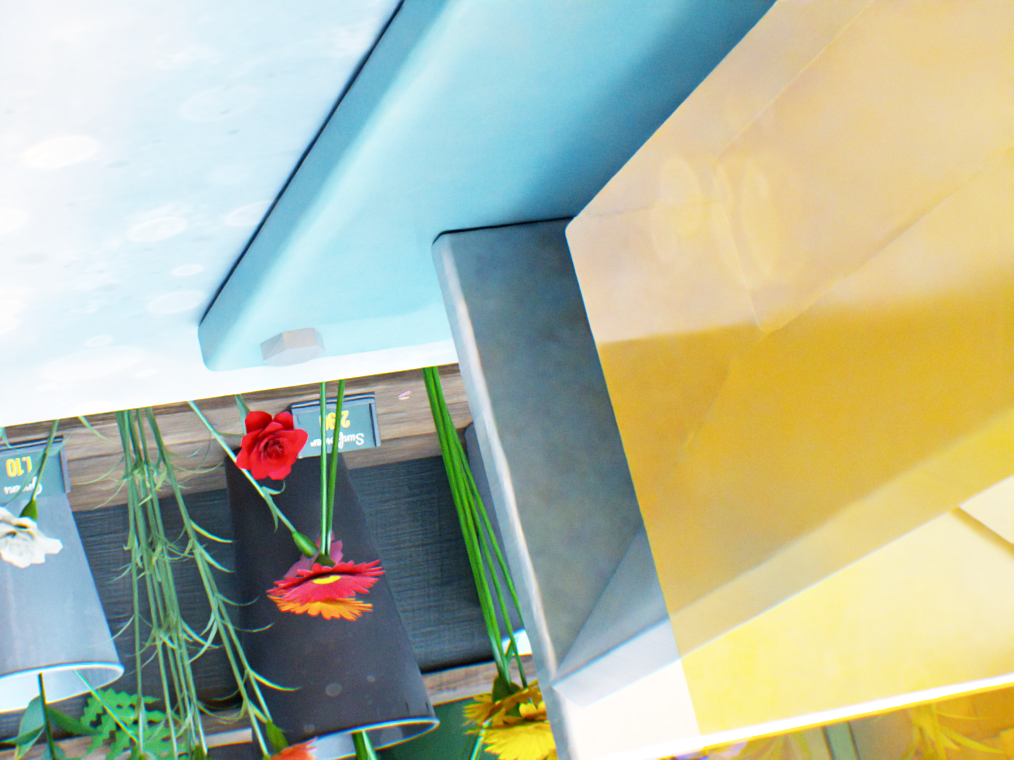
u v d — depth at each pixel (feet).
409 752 8.178
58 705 7.670
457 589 8.153
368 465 8.136
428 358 1.977
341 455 7.569
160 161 1.432
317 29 1.301
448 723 8.142
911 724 9.418
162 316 1.715
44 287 1.600
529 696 6.399
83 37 1.244
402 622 8.061
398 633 7.321
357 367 1.955
